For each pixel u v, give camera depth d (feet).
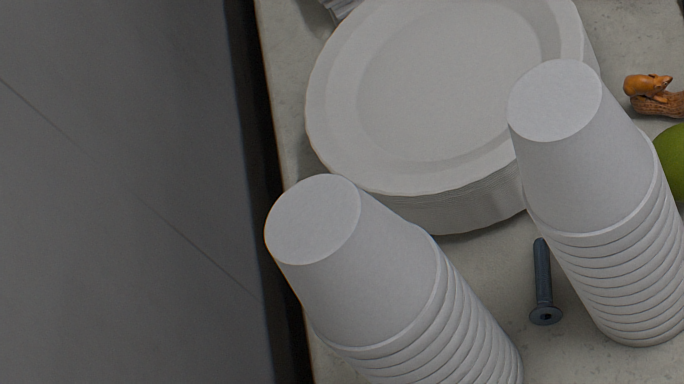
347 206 1.793
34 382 2.250
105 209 2.855
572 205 1.900
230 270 3.503
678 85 2.777
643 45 2.882
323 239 1.764
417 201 2.484
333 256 1.751
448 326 2.015
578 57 2.589
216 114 3.976
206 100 3.934
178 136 3.541
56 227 2.582
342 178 1.832
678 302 2.278
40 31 2.911
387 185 2.490
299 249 1.763
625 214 1.951
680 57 2.830
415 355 1.986
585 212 1.914
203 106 3.879
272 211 1.823
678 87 2.773
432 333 1.976
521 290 2.524
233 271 3.524
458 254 2.622
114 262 2.785
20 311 2.304
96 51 3.200
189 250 3.260
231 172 3.880
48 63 2.880
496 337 2.240
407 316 1.912
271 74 3.134
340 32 2.825
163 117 3.485
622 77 2.834
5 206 2.411
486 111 2.618
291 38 3.204
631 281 2.113
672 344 2.360
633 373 2.340
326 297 1.811
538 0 2.745
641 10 2.958
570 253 2.027
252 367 3.357
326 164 2.571
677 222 2.162
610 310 2.221
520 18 2.776
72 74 2.989
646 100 2.686
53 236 2.553
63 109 2.856
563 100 1.825
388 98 2.715
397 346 1.931
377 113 2.693
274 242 1.783
